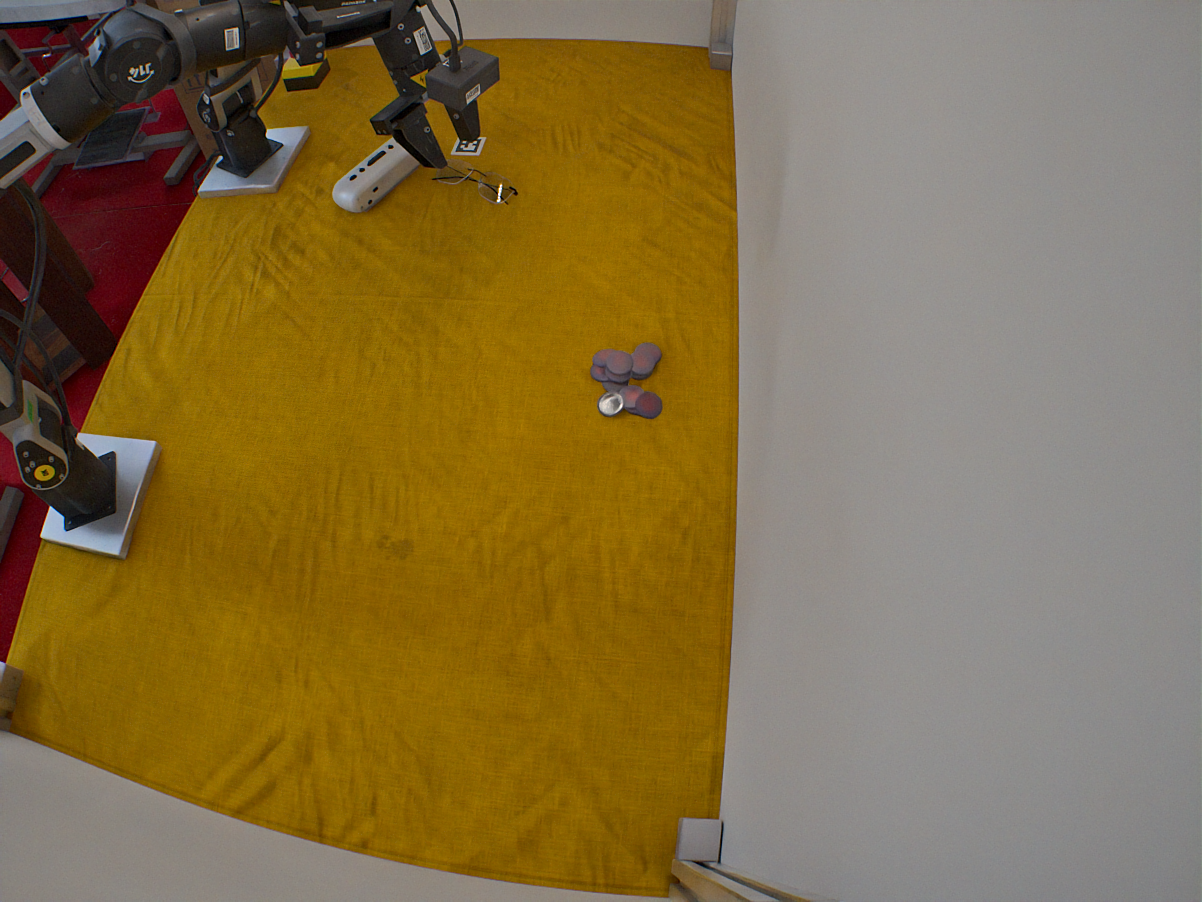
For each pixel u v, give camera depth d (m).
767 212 0.686
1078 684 0.129
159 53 0.432
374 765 0.649
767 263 0.673
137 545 0.756
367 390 0.848
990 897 0.141
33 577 0.733
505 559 0.748
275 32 0.486
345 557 0.750
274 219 0.998
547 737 0.663
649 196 0.992
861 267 0.346
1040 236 0.162
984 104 0.191
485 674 0.692
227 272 0.951
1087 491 0.138
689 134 1.061
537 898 0.504
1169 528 0.105
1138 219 0.115
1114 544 0.124
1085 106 0.131
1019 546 0.170
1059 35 0.138
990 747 0.166
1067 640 0.138
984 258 0.200
